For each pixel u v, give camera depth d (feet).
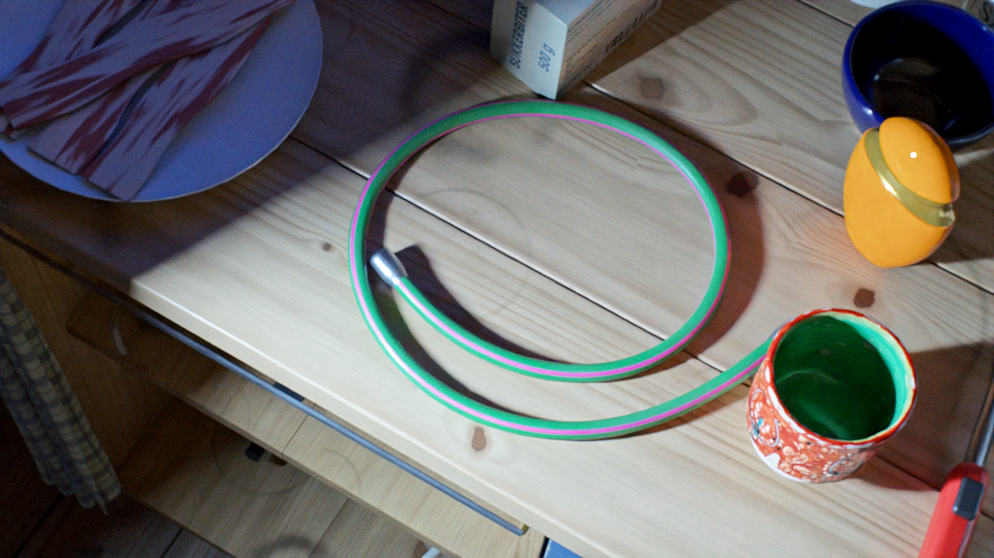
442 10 3.539
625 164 3.391
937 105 3.467
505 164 3.375
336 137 3.381
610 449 3.109
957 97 3.459
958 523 2.978
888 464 3.128
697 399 3.126
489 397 3.143
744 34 3.553
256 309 3.198
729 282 3.282
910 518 3.081
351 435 3.377
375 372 3.153
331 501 5.685
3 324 4.013
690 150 3.414
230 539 5.605
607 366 3.144
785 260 3.311
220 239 3.262
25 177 3.299
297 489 5.697
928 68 3.487
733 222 3.344
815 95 3.493
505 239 3.297
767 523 3.061
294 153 3.358
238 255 3.248
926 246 3.107
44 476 5.436
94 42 3.371
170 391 4.585
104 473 5.292
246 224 3.280
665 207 3.350
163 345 4.602
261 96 3.382
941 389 3.203
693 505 3.069
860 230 3.239
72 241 3.242
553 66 3.318
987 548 3.063
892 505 3.091
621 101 3.466
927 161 2.962
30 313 4.374
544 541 3.550
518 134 3.408
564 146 3.402
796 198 3.377
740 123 3.451
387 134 3.391
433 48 3.492
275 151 3.358
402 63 3.471
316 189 3.324
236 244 3.259
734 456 3.117
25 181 3.295
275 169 3.339
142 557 5.893
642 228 3.326
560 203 3.341
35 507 5.954
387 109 3.418
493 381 3.158
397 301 3.222
